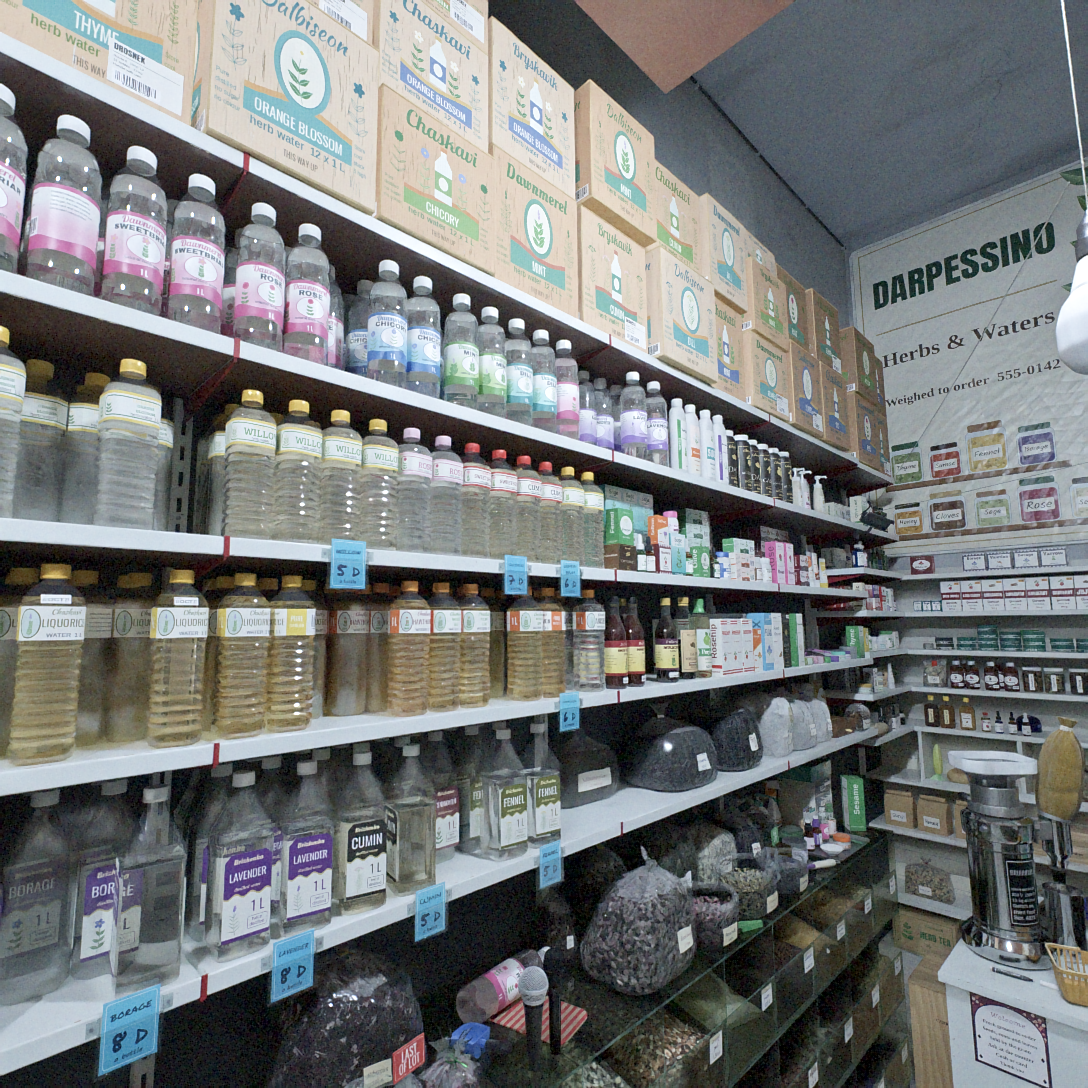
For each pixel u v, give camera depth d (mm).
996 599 3198
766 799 2728
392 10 1321
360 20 1261
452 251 1346
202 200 1066
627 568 1719
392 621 1230
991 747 3378
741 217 3094
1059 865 1697
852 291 4082
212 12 1030
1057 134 3221
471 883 1241
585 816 1628
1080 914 1657
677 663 1841
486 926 1622
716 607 2581
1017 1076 1483
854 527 2955
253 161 1065
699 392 2095
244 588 1203
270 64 1088
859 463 3148
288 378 1106
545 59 2124
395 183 1254
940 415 3656
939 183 3575
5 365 819
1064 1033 1432
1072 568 2977
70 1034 792
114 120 949
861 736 2773
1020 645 3135
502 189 1505
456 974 1546
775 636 2319
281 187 1098
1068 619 3193
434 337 1321
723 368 2214
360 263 1330
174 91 1001
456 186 1370
